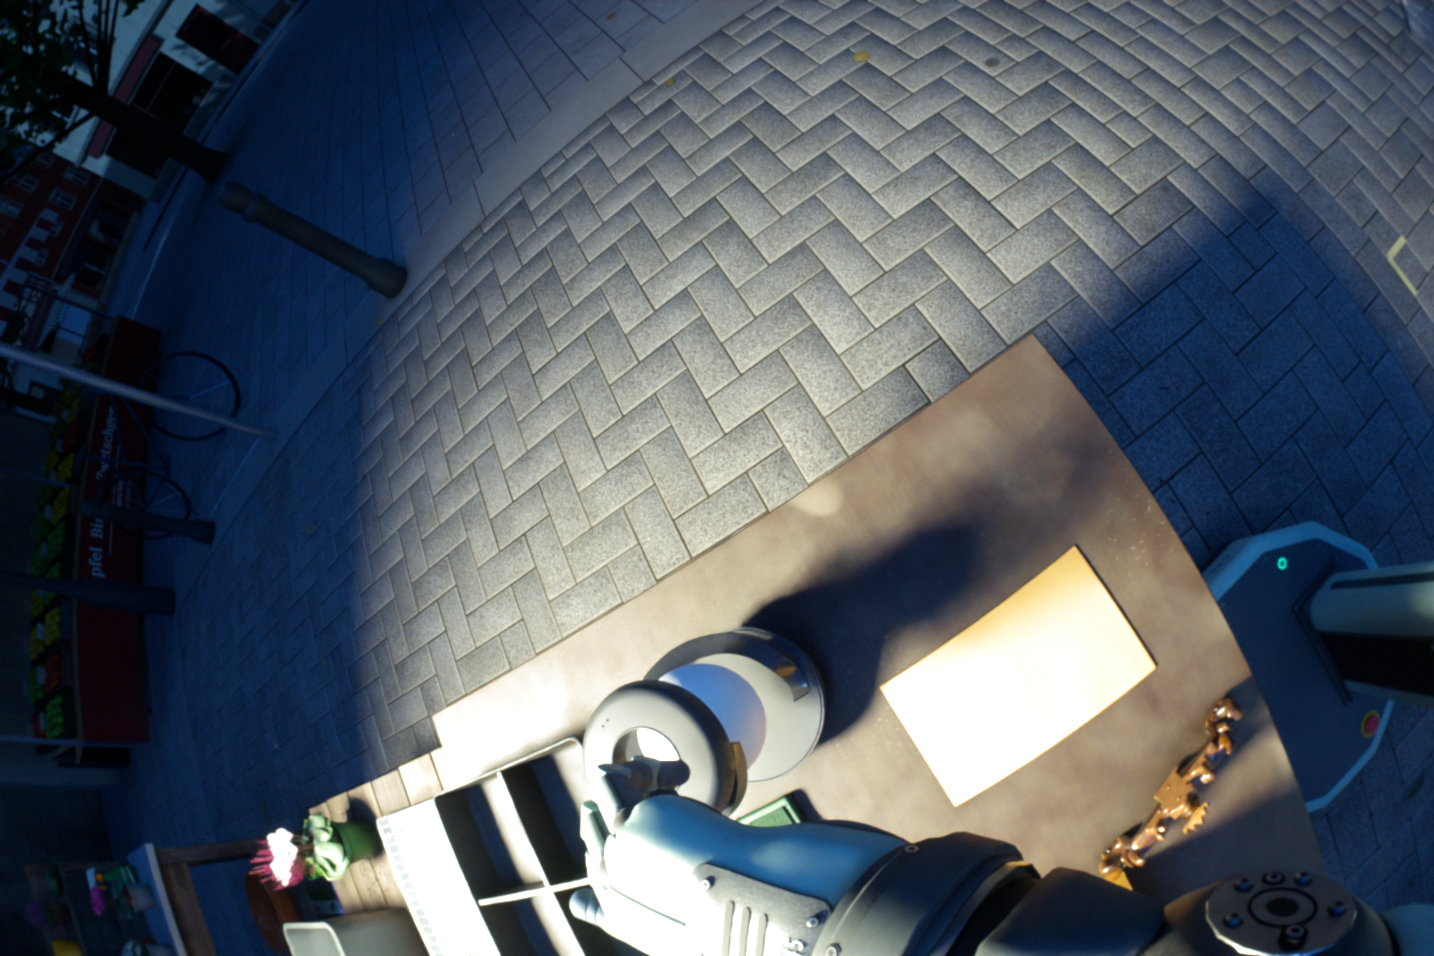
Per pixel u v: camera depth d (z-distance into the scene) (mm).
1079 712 348
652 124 1792
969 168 1260
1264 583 623
